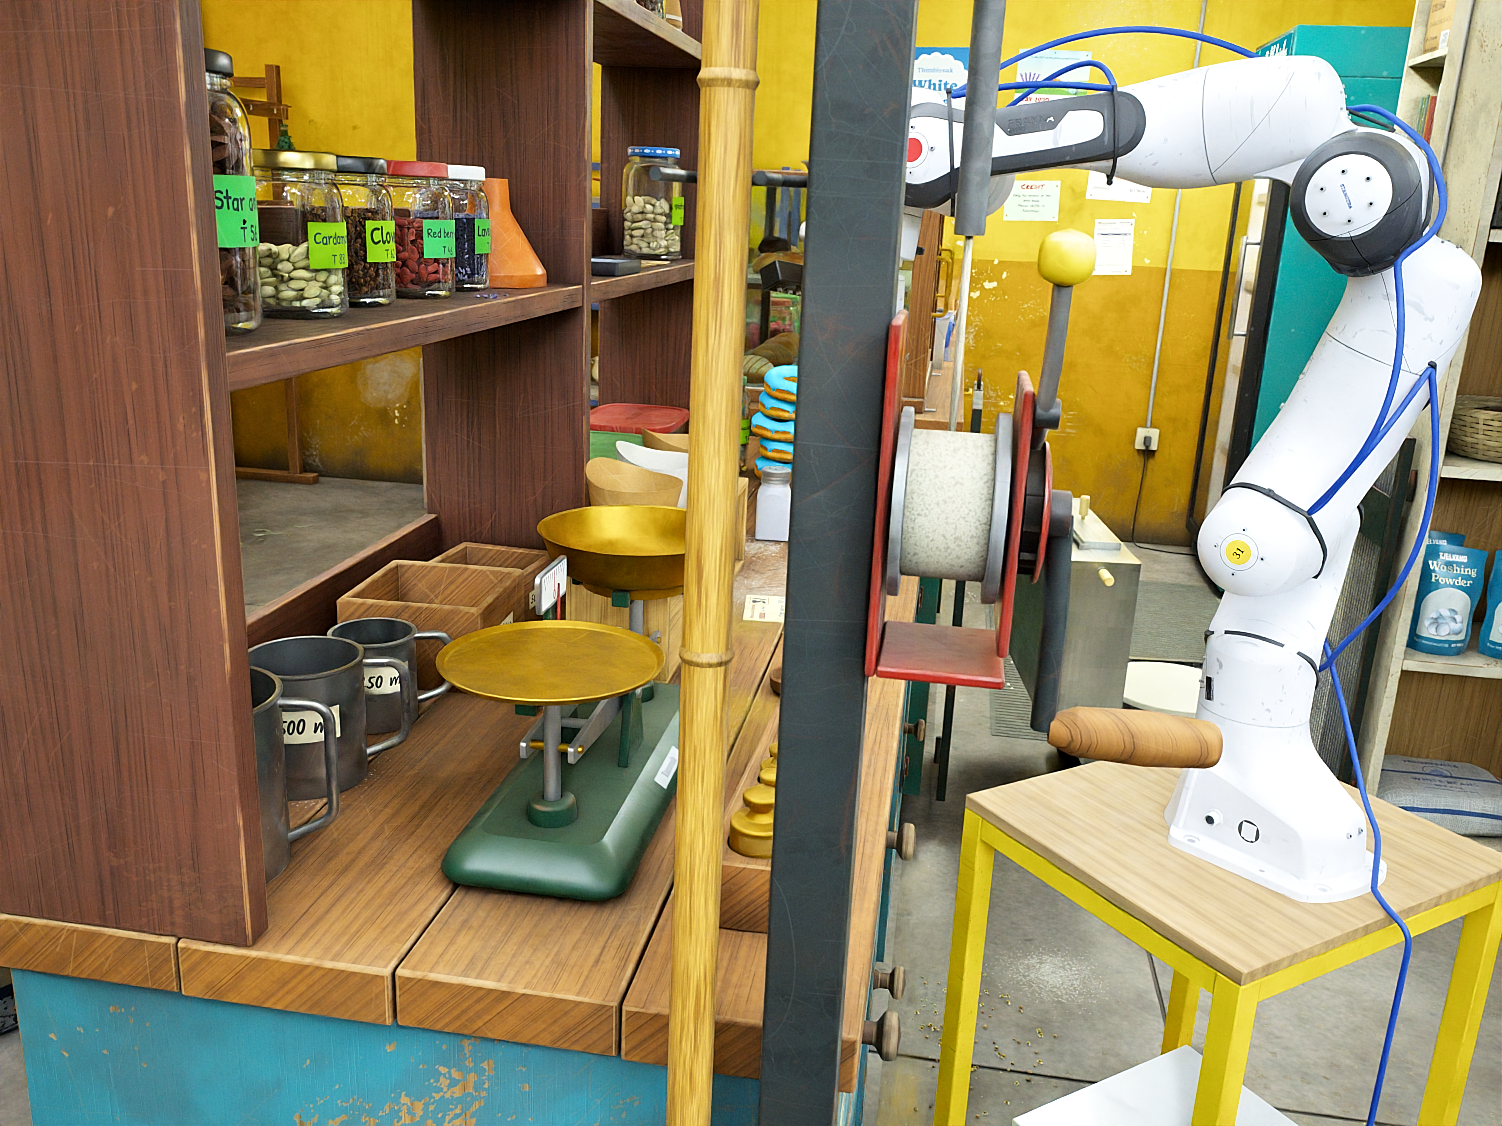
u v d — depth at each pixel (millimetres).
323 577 1156
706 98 532
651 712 1033
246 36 5224
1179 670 2917
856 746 595
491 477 1374
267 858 810
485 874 809
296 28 5181
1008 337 5054
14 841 753
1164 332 4952
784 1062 649
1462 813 2506
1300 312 4163
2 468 685
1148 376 5007
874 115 517
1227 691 1275
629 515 1099
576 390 1332
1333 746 2613
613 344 2012
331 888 814
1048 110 1183
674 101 1896
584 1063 739
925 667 568
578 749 834
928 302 2424
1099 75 4740
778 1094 655
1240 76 1139
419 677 1136
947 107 1223
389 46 5140
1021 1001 2135
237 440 5731
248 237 738
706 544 579
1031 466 553
